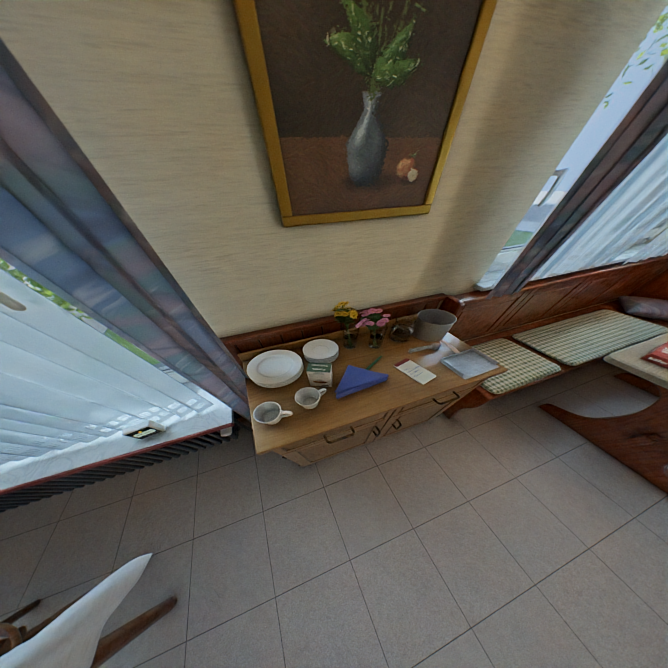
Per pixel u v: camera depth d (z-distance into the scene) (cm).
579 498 101.8
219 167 41.4
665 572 82.1
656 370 82.1
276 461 121.2
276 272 63.5
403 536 93.5
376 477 112.6
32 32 26.3
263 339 83.2
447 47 37.6
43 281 32.9
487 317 124.2
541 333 140.8
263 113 36.4
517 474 111.0
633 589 79.1
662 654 68.3
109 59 29.2
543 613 75.6
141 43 29.1
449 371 74.8
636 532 91.5
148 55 29.9
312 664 69.4
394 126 44.0
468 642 71.5
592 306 172.0
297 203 49.5
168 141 36.7
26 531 100.2
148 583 85.3
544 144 58.7
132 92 31.8
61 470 73.8
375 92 39.2
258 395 69.6
